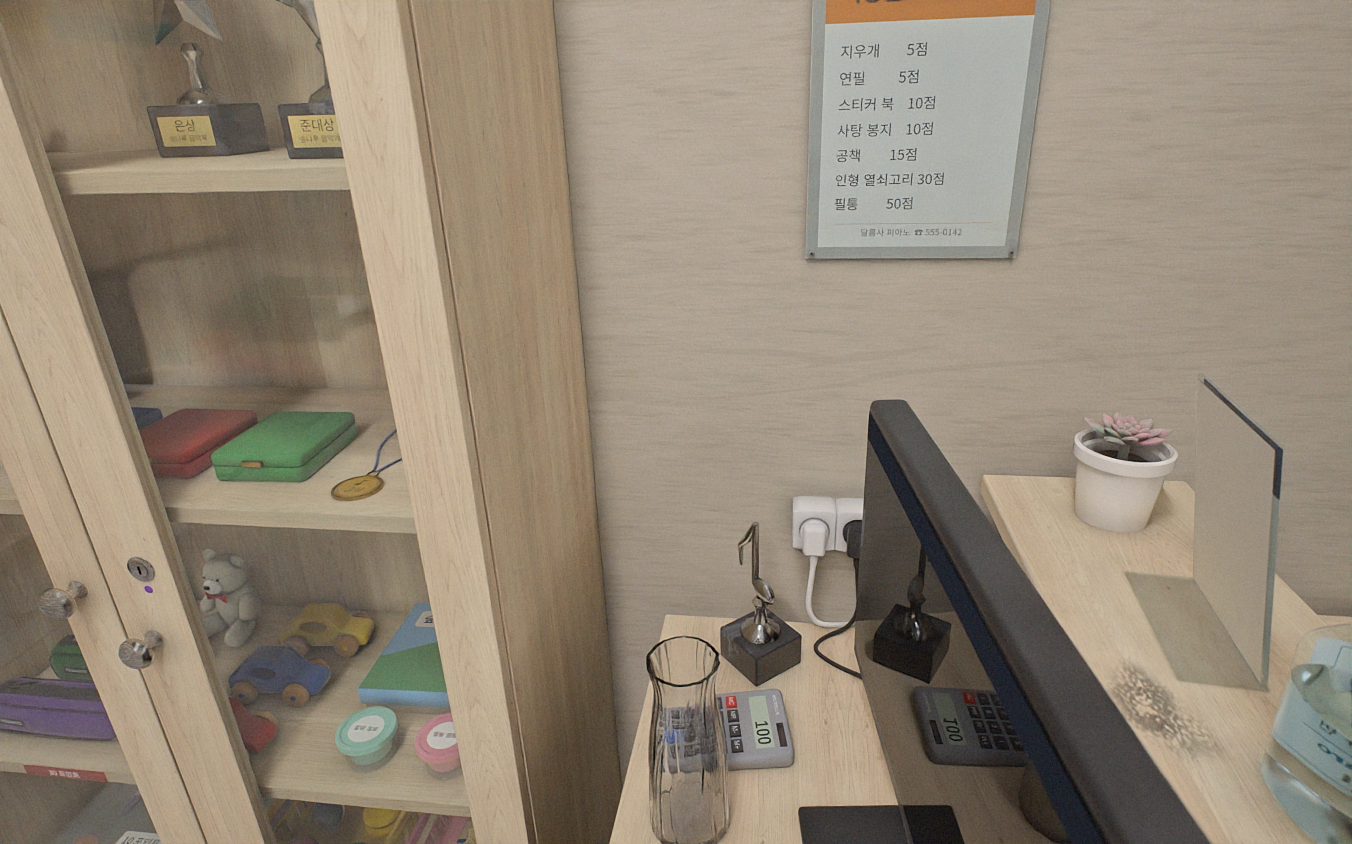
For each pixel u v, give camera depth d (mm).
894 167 848
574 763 986
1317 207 813
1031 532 802
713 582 1100
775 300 929
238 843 882
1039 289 883
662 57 842
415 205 563
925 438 656
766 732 842
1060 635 417
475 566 683
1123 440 772
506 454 724
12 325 650
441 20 572
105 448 687
